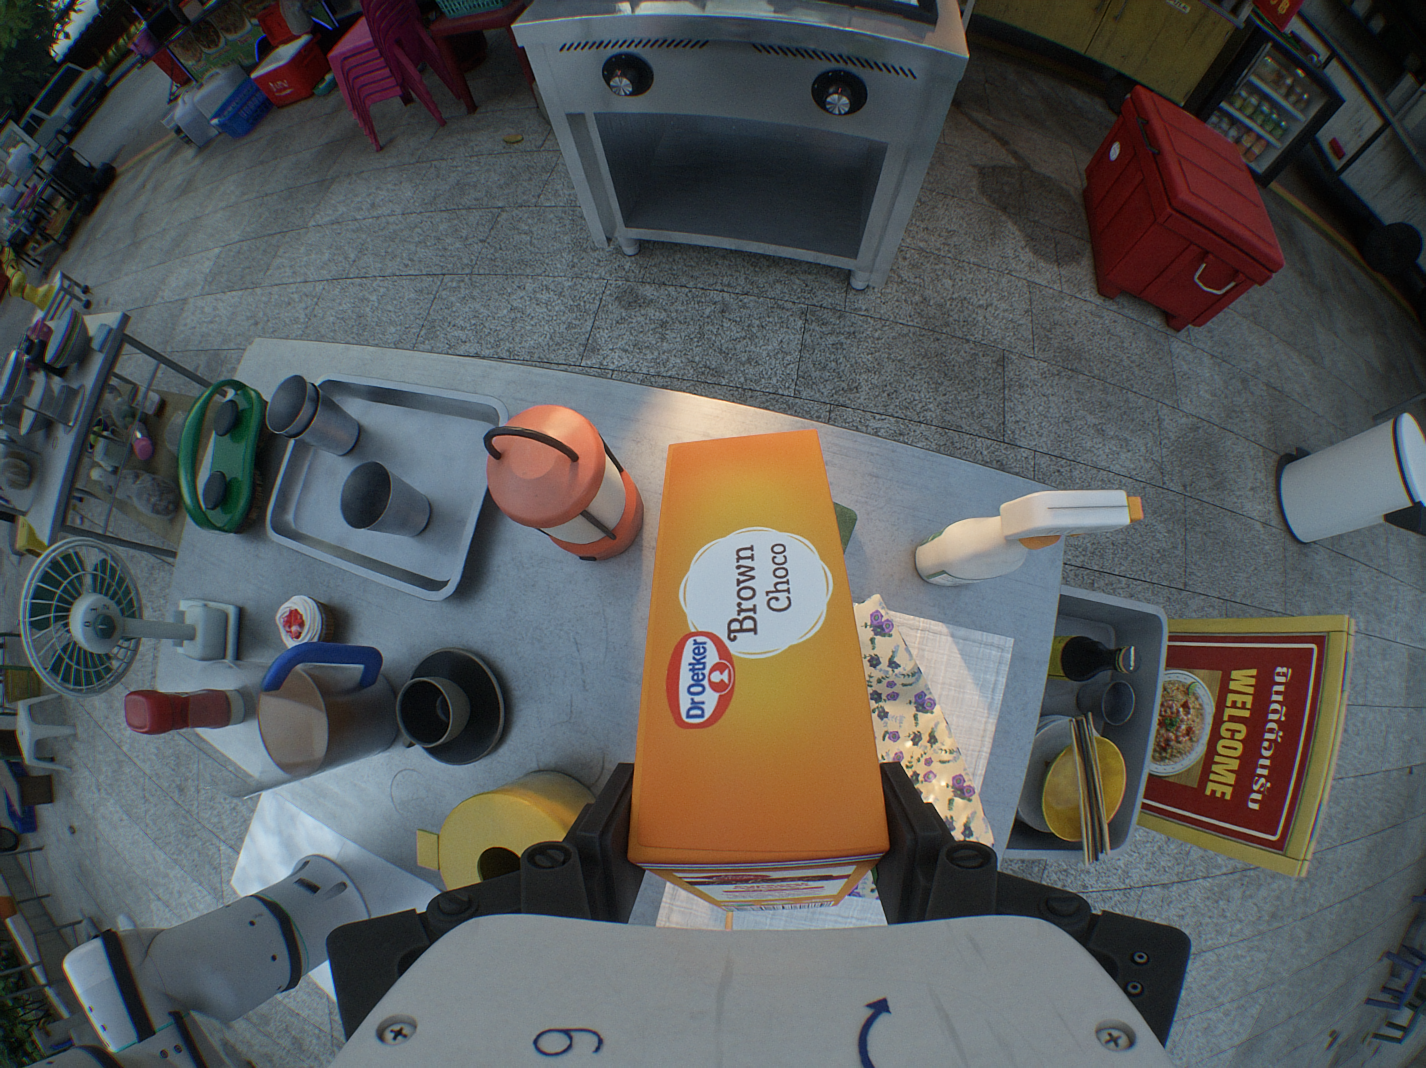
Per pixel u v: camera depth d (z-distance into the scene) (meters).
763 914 0.445
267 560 0.538
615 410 0.549
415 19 1.245
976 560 0.399
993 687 0.477
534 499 0.350
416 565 0.526
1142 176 1.039
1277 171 1.252
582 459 0.356
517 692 0.498
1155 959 0.051
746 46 0.673
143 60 1.125
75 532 0.693
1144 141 0.941
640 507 0.507
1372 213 1.126
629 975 0.053
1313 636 0.509
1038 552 0.501
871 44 0.604
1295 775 0.462
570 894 0.080
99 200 2.224
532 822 0.364
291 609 0.477
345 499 0.457
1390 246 1.173
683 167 1.321
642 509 0.517
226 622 0.509
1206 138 0.920
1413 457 0.637
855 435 0.533
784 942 0.061
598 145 0.998
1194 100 1.301
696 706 0.131
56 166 1.517
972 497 0.515
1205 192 0.868
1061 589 0.667
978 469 0.521
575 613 0.511
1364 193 1.085
